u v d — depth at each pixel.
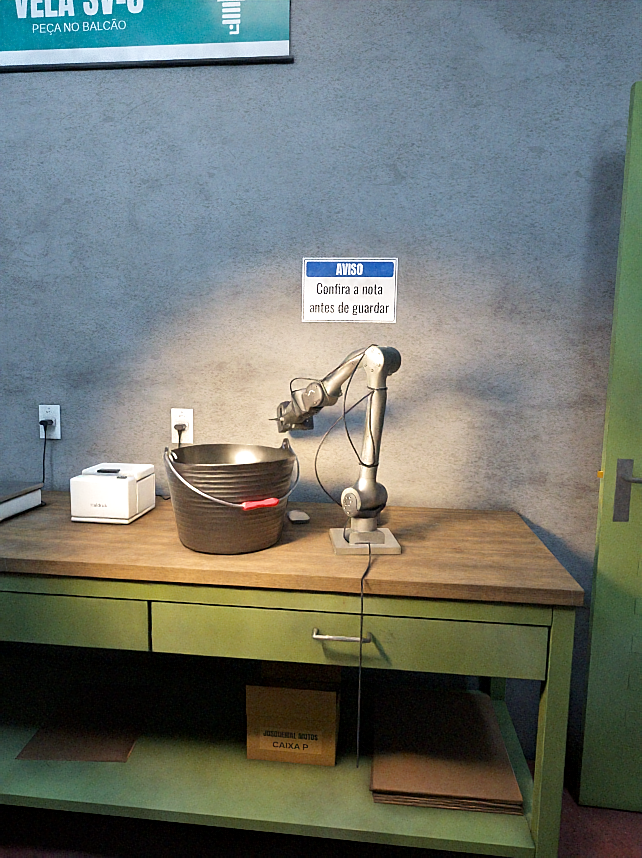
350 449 1.855
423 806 1.380
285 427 1.683
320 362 1.833
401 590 1.221
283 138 1.764
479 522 1.676
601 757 1.688
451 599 1.221
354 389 1.831
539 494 1.809
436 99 1.705
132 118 1.805
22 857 1.506
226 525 1.327
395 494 1.857
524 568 1.304
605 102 1.658
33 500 1.707
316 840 1.577
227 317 1.847
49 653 2.057
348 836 1.315
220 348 1.861
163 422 1.911
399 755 1.501
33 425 1.961
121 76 1.793
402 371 1.809
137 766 1.501
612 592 1.628
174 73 1.775
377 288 1.784
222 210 1.809
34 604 1.330
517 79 1.675
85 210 1.855
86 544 1.413
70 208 1.859
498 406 1.790
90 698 1.795
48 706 1.750
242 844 1.560
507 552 1.413
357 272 1.785
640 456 1.575
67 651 2.048
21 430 1.968
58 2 1.780
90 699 1.789
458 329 1.776
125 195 1.836
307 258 1.796
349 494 1.398
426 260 1.762
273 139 1.767
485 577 1.245
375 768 1.451
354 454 1.856
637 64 1.638
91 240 1.864
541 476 1.801
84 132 1.826
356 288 1.791
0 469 1.993
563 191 1.698
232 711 1.743
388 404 1.825
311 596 1.254
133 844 1.553
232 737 1.623
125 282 1.869
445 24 1.678
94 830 1.596
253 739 1.529
